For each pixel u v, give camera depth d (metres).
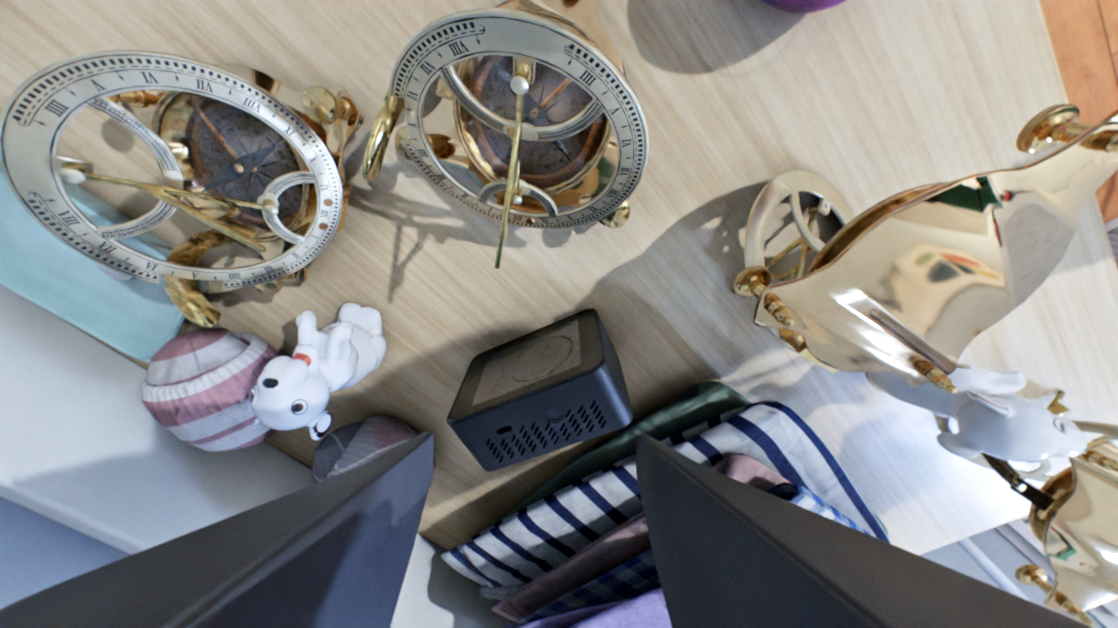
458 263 0.223
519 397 0.180
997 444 0.172
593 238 0.214
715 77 0.177
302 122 0.153
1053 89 0.176
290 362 0.170
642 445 0.096
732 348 0.245
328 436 0.250
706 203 0.204
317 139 0.160
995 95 0.177
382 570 0.069
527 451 0.196
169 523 0.226
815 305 0.141
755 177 0.197
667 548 0.078
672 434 0.252
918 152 0.189
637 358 0.250
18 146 0.114
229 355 0.218
